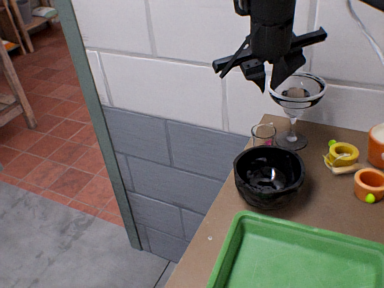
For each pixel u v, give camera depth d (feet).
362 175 2.126
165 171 4.087
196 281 1.801
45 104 9.389
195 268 1.860
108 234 5.791
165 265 5.241
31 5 13.568
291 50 1.690
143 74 3.371
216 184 3.814
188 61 3.056
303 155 2.474
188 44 2.949
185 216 4.431
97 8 3.164
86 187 6.720
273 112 2.955
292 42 1.688
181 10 2.798
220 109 3.194
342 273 1.748
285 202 1.973
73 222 6.064
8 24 11.647
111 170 4.530
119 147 4.219
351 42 2.361
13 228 6.083
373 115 2.580
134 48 3.238
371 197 1.992
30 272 5.362
